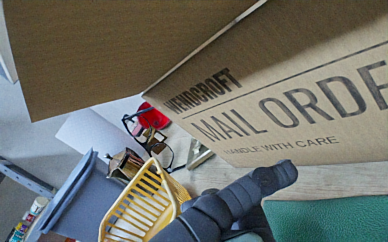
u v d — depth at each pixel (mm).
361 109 139
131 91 219
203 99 207
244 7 114
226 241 100
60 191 565
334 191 191
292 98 159
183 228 99
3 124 1577
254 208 131
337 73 126
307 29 113
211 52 155
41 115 176
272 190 124
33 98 128
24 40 69
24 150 1635
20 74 91
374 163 177
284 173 133
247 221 120
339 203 178
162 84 214
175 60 167
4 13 53
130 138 692
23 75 93
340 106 146
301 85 146
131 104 1172
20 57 78
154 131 581
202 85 190
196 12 101
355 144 169
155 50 131
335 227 169
